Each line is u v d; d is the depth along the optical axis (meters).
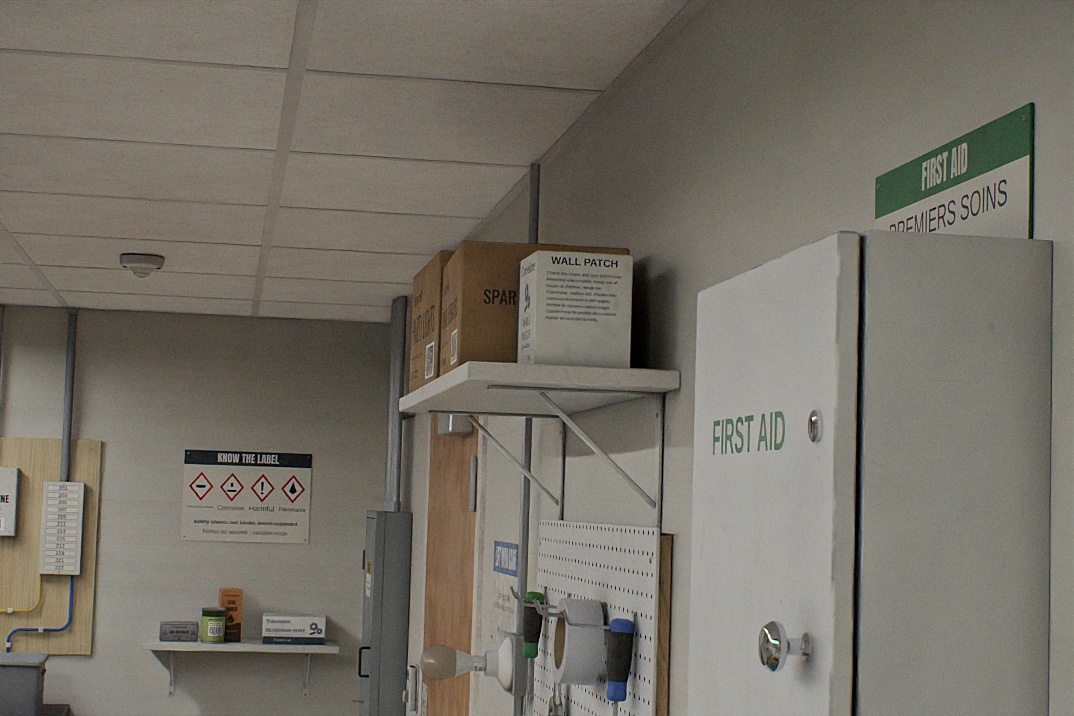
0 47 2.461
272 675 5.977
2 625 5.825
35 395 5.910
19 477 5.867
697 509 1.498
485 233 3.929
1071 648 1.153
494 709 3.508
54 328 5.935
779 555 1.273
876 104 1.550
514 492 3.383
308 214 3.831
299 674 5.992
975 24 1.348
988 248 1.195
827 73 1.683
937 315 1.186
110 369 5.957
